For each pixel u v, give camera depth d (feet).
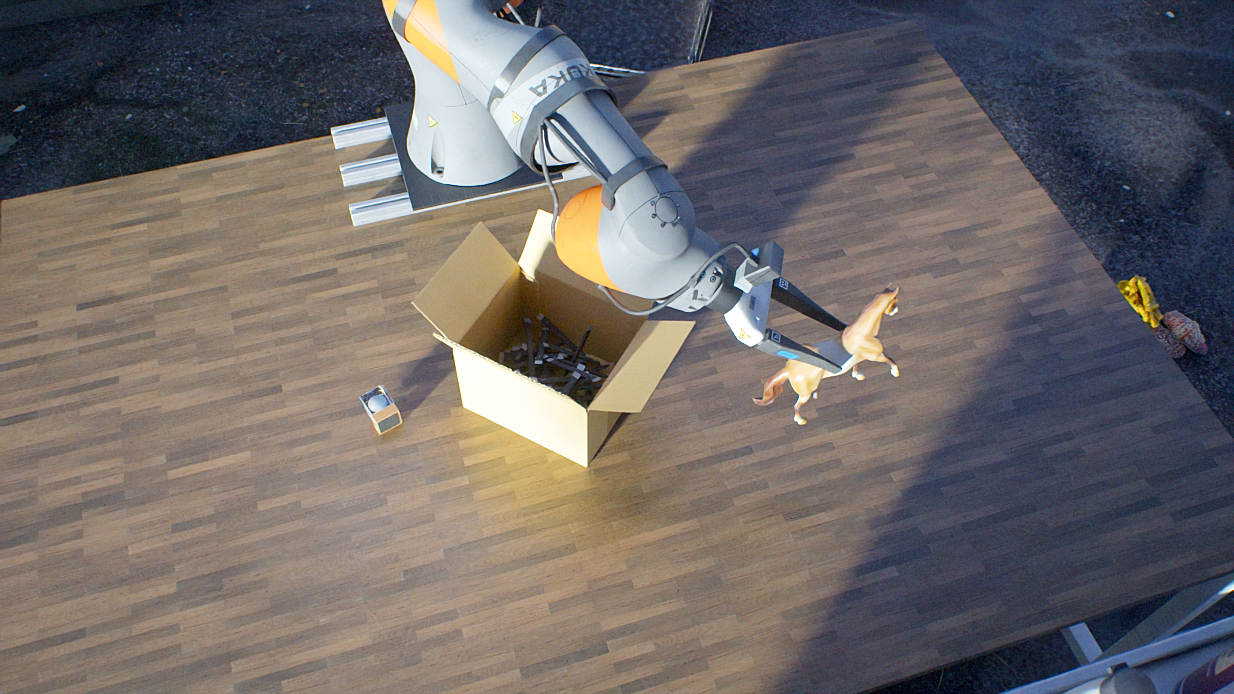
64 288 5.843
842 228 6.190
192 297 5.819
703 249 4.076
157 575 4.866
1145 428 5.412
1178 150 10.738
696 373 5.571
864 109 6.797
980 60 11.520
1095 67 11.479
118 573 4.869
